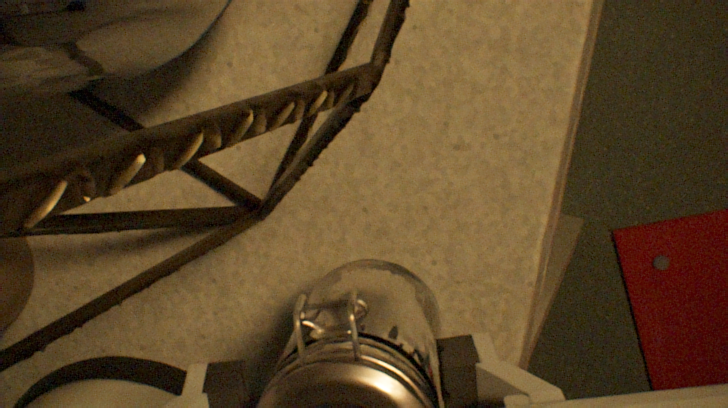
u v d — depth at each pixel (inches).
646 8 43.68
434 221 13.63
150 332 15.88
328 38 13.54
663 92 44.28
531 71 12.64
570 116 12.75
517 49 12.64
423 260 13.84
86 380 16.05
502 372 8.79
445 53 12.99
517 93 12.78
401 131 13.48
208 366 9.48
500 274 13.47
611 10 44.23
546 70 12.57
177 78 14.56
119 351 16.21
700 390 7.70
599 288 47.55
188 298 15.45
